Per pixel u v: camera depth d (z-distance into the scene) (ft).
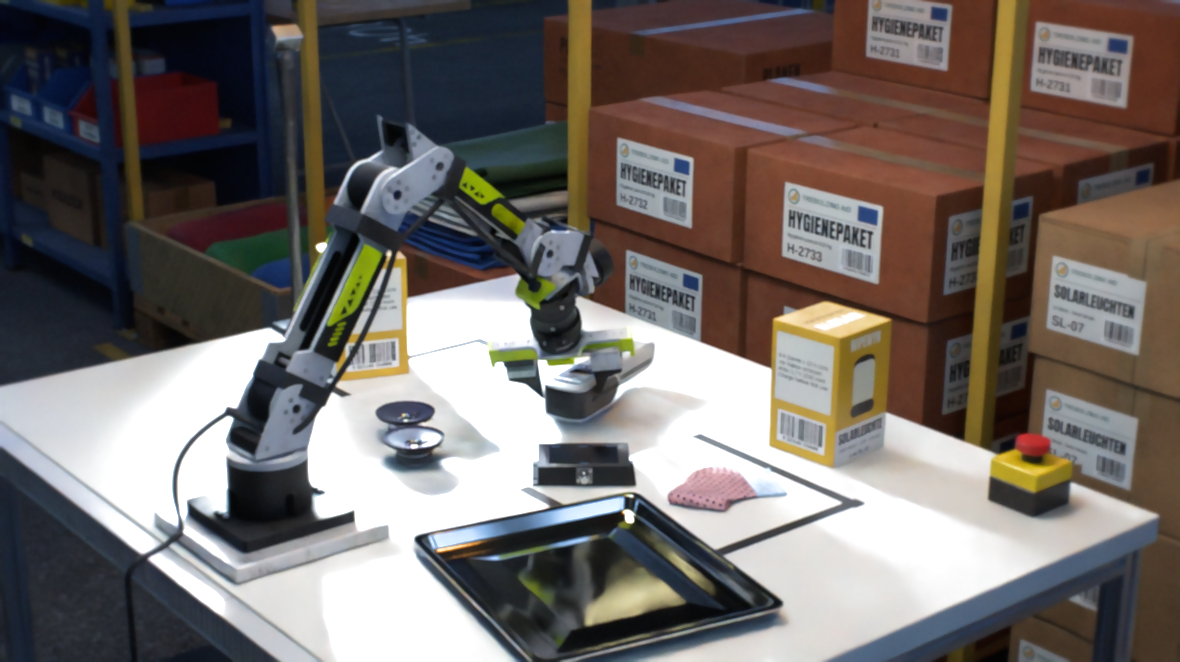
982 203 8.737
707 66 12.519
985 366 8.614
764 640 5.888
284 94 8.497
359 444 7.488
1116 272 7.876
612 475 7.069
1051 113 10.320
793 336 7.258
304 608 6.089
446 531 6.541
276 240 14.958
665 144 9.921
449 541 6.542
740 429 7.672
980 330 8.593
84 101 16.393
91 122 16.075
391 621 6.003
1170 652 8.077
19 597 8.325
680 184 9.875
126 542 6.603
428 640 5.878
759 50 12.347
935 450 7.457
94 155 16.020
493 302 9.365
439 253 12.231
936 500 6.970
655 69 12.919
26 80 17.587
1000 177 8.317
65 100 17.093
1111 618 6.949
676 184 9.902
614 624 5.967
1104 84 9.987
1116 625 6.934
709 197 9.713
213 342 8.733
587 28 10.544
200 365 8.416
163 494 6.992
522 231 7.009
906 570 6.386
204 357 8.524
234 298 14.272
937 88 10.945
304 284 13.885
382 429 7.650
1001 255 8.462
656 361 8.497
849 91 10.920
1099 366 8.050
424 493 7.009
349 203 6.644
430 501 6.940
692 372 8.353
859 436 7.344
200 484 7.087
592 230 12.392
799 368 7.273
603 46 13.291
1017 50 8.147
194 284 14.800
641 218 10.218
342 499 6.684
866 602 6.149
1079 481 8.289
